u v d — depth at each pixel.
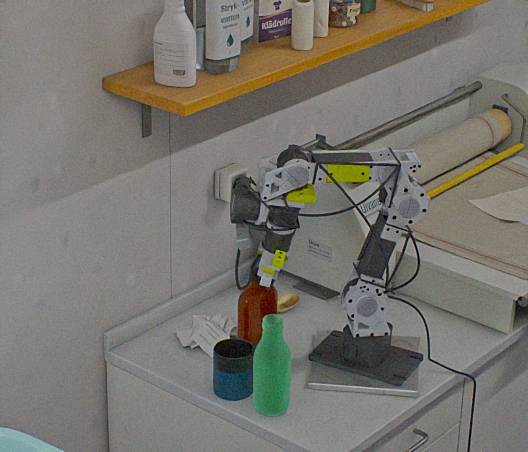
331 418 2.725
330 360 2.876
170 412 2.867
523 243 3.213
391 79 3.508
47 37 2.563
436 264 3.109
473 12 3.724
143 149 2.860
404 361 2.879
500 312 3.033
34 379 2.809
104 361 2.963
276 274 2.753
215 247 3.147
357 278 2.828
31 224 2.673
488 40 3.831
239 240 2.713
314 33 2.957
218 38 2.693
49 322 2.794
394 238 2.755
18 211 2.636
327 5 2.936
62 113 2.650
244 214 2.688
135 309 2.992
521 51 3.997
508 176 3.563
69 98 2.653
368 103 3.459
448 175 3.523
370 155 2.716
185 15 2.618
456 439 3.040
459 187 3.478
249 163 3.153
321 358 2.883
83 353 2.902
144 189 2.899
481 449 3.158
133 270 2.949
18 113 2.563
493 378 3.095
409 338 2.986
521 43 3.983
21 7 2.493
